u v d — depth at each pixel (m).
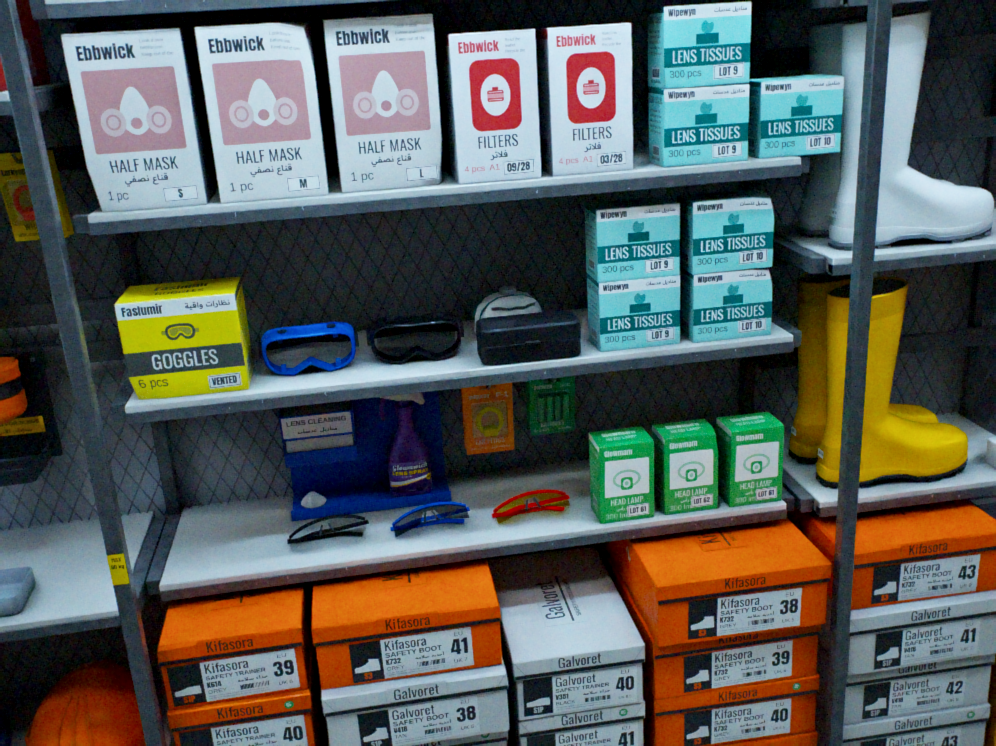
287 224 1.814
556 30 1.488
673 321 1.671
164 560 1.738
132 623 1.501
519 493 1.900
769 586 1.680
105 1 1.368
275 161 1.479
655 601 1.664
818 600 1.709
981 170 1.998
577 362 1.647
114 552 1.461
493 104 1.501
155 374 1.560
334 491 1.943
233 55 1.424
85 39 1.389
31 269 1.769
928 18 1.573
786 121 1.592
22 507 1.903
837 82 1.586
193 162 1.463
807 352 1.873
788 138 1.602
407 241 1.859
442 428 1.989
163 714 1.935
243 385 1.587
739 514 1.790
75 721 1.751
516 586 1.900
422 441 1.886
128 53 1.403
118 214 1.459
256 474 1.957
